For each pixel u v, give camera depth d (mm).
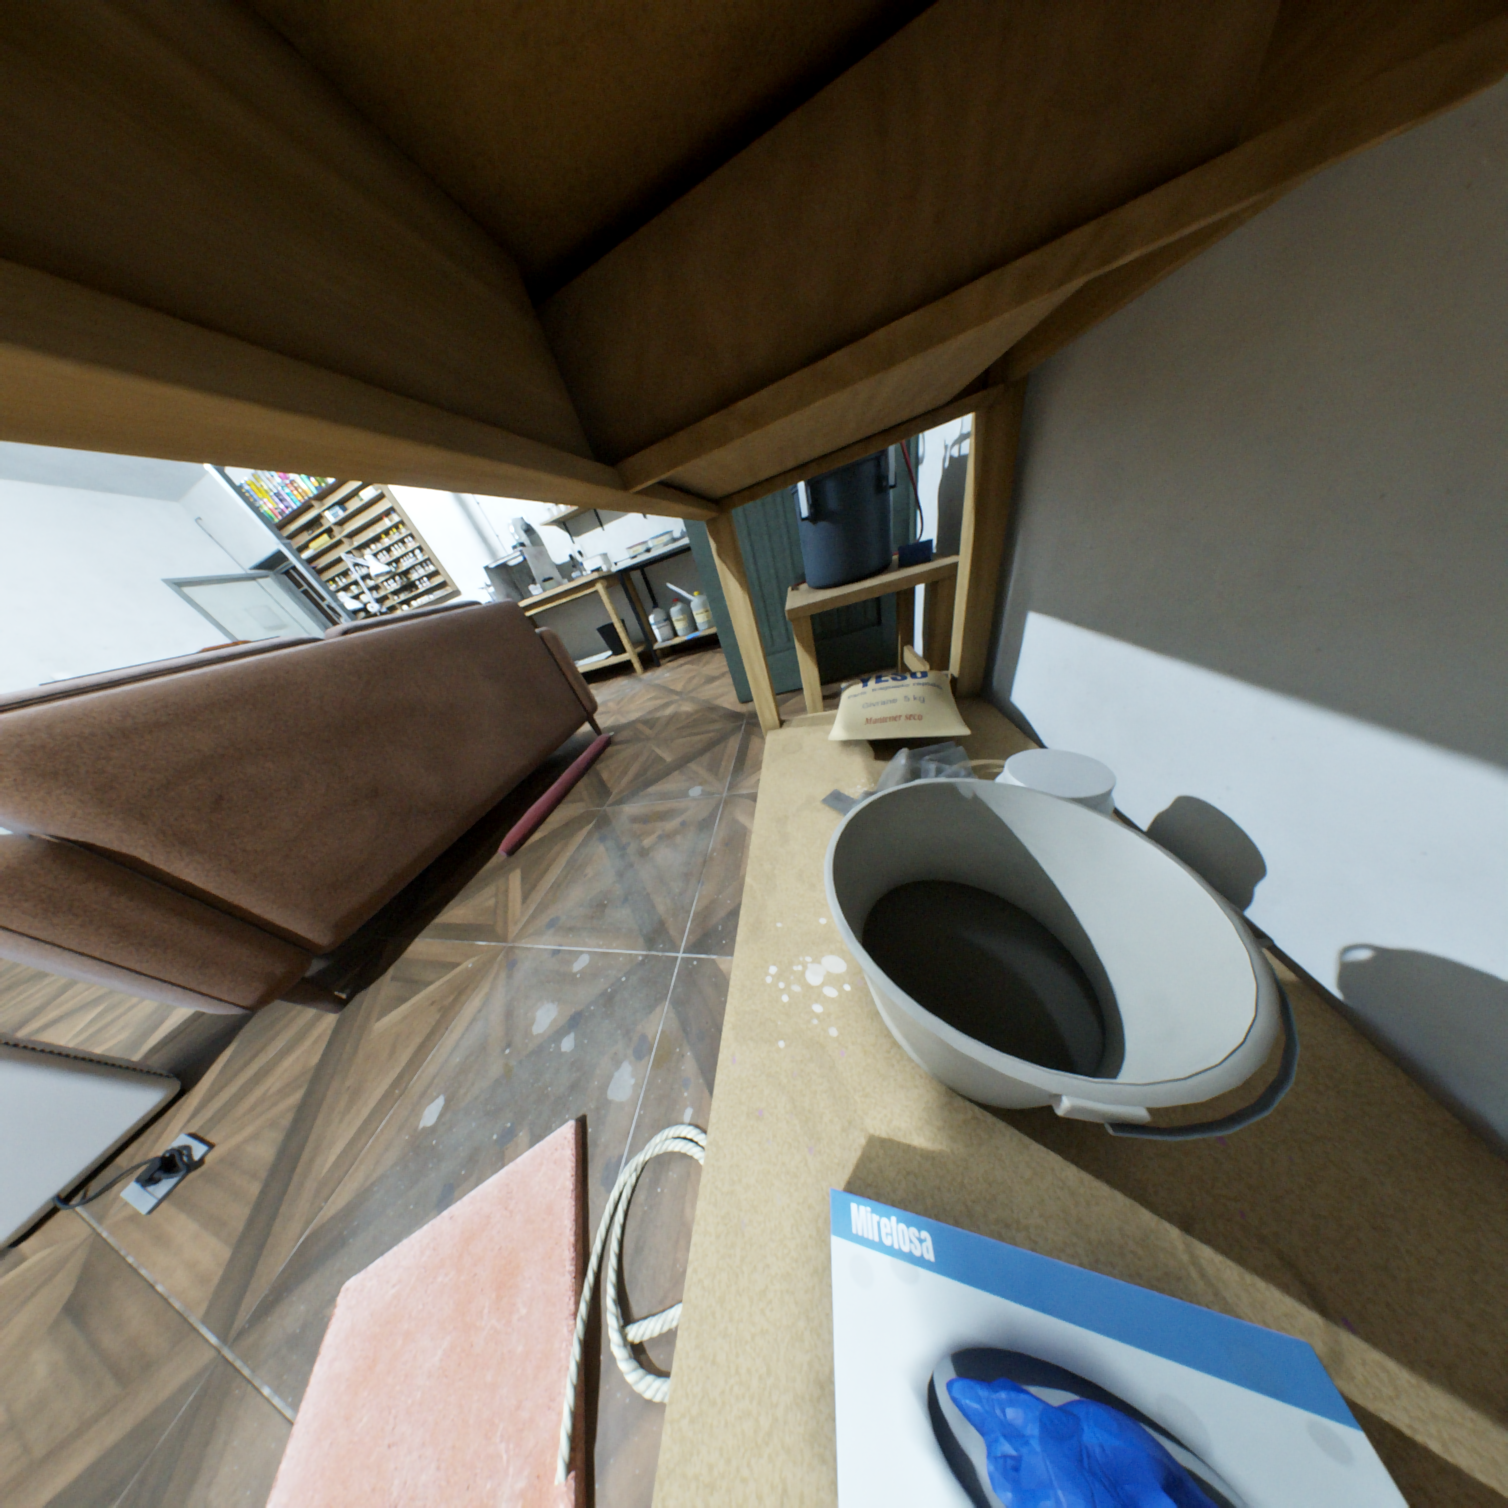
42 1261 514
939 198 191
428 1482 280
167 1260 470
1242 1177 219
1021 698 650
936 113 176
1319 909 278
